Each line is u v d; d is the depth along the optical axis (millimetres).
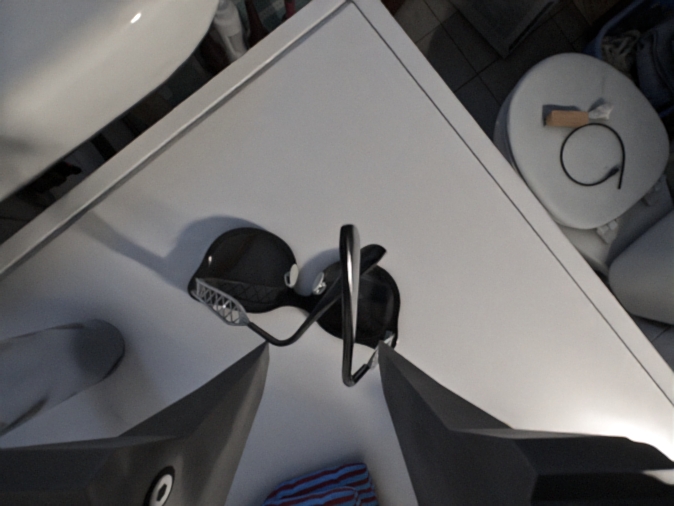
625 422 191
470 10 1026
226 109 172
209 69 884
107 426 169
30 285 165
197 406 72
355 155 177
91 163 574
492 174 184
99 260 168
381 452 180
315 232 176
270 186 174
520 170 647
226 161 172
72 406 167
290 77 174
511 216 185
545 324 187
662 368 193
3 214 317
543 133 634
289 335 176
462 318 183
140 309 169
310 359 176
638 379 191
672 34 735
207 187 172
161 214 170
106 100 156
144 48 146
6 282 164
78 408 168
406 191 180
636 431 192
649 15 855
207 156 171
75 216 168
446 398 78
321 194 176
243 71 173
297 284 176
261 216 174
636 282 607
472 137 183
